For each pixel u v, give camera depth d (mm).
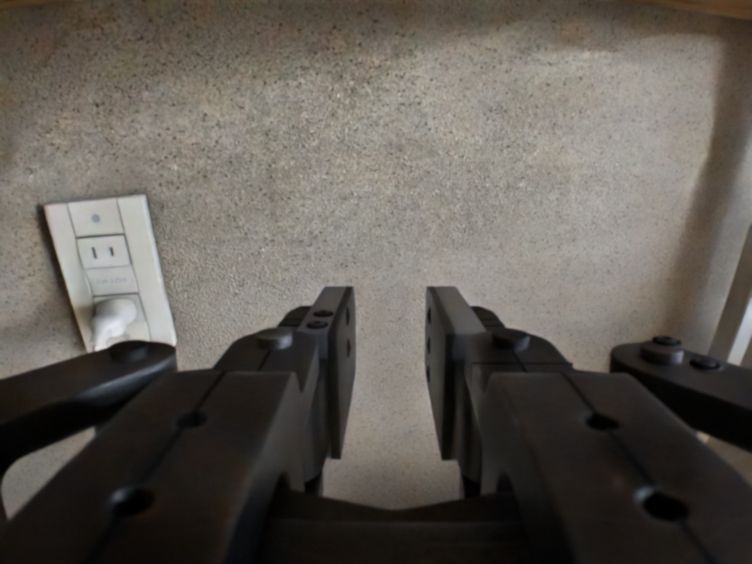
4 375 336
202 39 267
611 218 367
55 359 338
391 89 298
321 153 308
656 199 367
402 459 441
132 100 274
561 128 328
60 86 263
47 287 313
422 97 304
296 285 346
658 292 409
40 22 245
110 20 253
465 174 331
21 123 267
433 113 309
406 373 397
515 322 394
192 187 303
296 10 269
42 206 290
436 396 80
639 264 392
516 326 396
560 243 369
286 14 269
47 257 305
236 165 302
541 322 399
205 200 308
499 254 363
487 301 380
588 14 297
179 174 298
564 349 417
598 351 426
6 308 314
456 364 67
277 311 352
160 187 299
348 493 449
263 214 319
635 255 387
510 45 298
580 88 318
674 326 431
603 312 407
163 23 259
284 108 292
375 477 446
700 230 388
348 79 291
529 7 289
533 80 310
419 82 299
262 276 338
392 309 368
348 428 413
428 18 283
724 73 330
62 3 244
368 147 312
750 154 365
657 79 324
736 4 238
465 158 326
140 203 294
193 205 308
